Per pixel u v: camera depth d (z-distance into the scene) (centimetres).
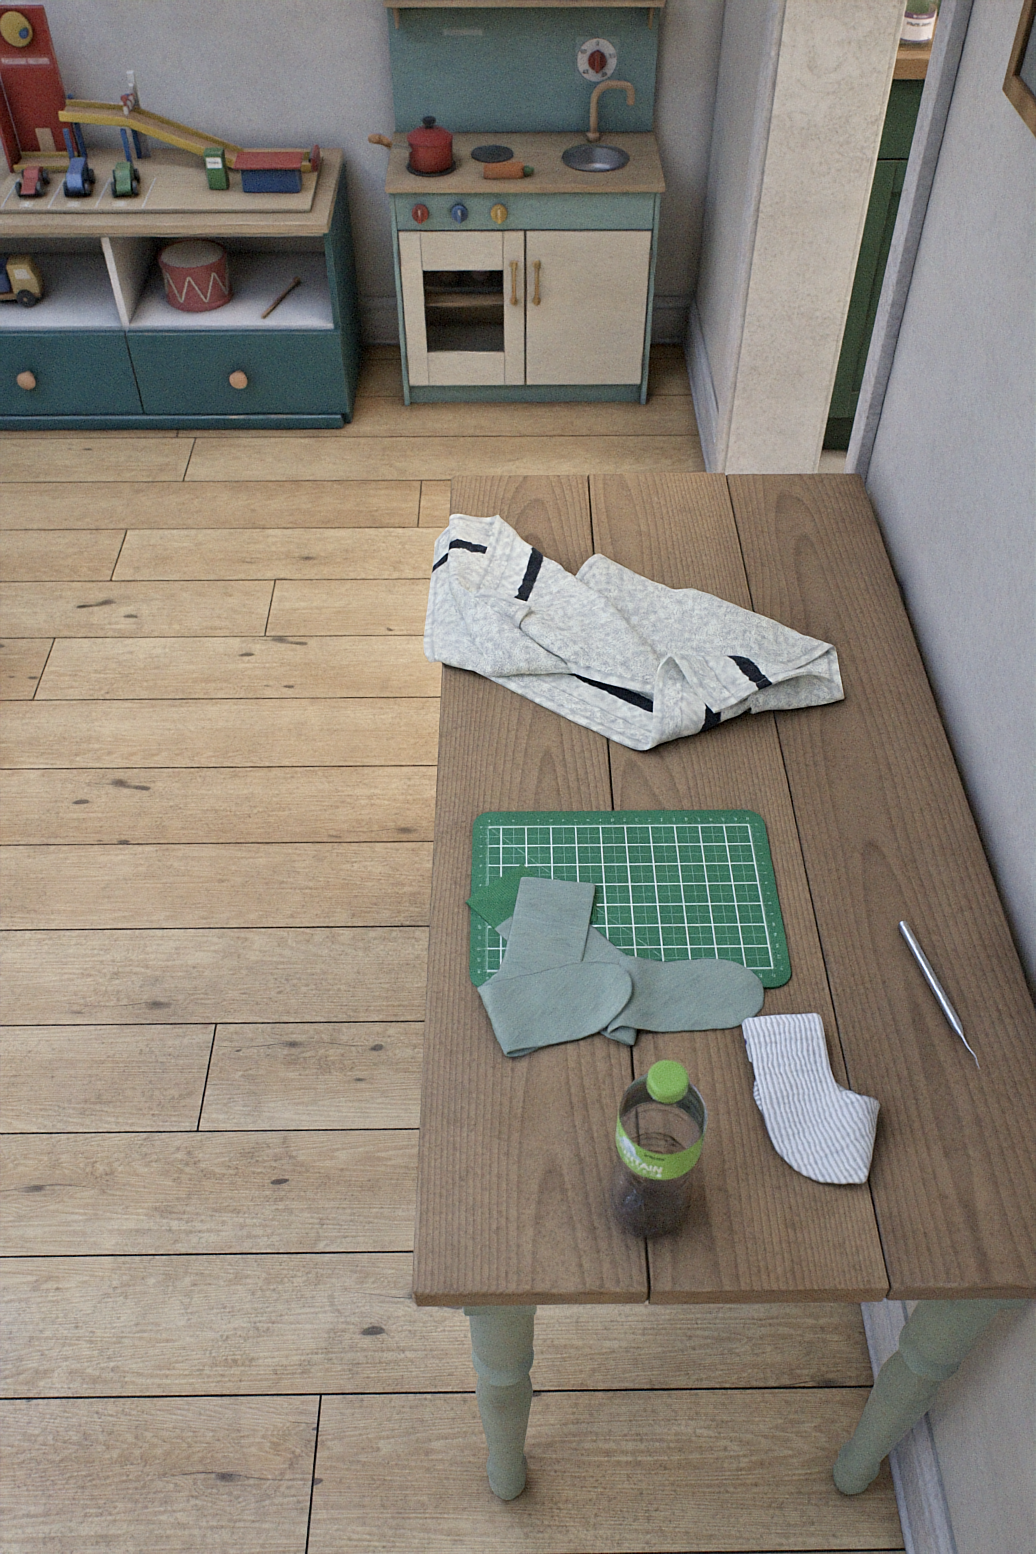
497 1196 106.5
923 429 155.7
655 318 351.8
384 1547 158.3
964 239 141.1
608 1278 101.9
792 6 230.9
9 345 309.8
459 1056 115.4
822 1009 118.8
